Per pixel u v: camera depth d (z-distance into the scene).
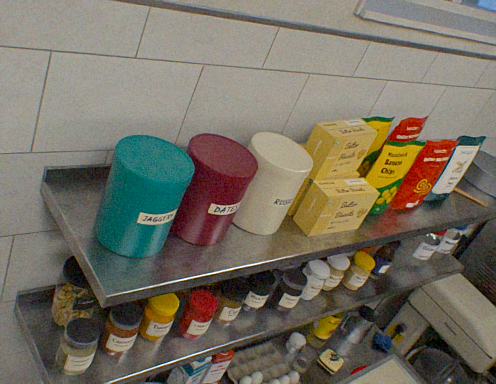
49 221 1.125
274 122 1.319
